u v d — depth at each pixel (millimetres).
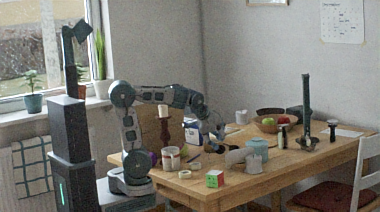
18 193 3115
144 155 2047
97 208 2082
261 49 3475
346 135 2810
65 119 1987
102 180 2397
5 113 3211
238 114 3197
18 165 3094
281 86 3394
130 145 2046
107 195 2210
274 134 2944
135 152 2038
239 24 3597
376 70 2804
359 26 2836
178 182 2310
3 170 3050
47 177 3211
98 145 3528
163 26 3722
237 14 3594
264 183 2417
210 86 3962
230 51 3718
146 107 2814
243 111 3232
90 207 2058
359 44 2862
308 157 2509
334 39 2990
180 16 3798
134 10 3566
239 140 2847
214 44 3840
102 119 3523
